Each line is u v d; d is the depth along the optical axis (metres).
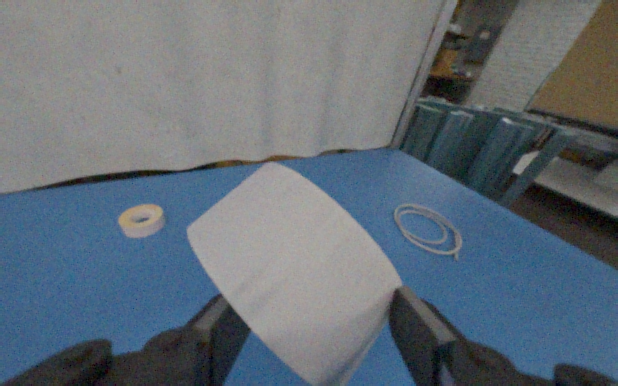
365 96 0.612
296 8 0.420
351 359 0.084
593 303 0.328
